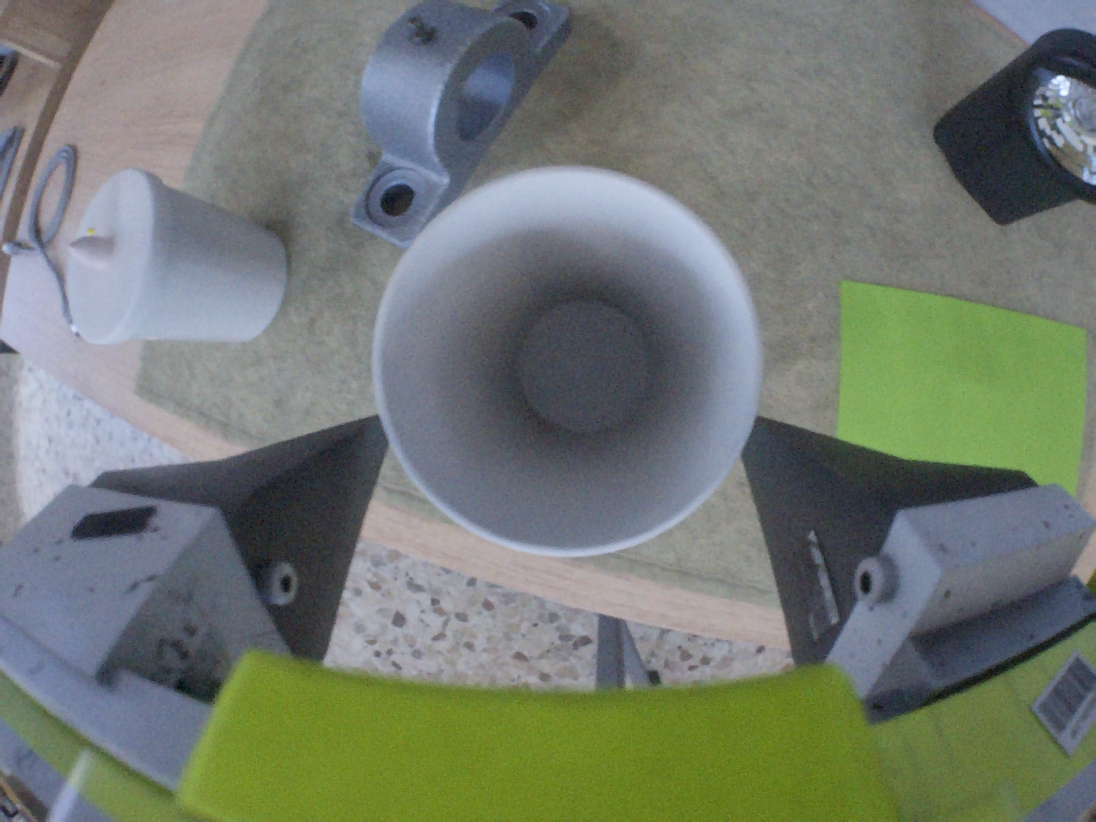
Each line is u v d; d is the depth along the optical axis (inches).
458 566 8.64
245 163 8.57
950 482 2.09
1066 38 2.41
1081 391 6.76
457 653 39.84
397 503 8.60
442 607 39.67
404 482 8.56
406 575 39.83
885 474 2.33
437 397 4.93
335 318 8.50
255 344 8.74
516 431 6.53
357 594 40.53
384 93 5.86
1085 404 6.77
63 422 45.20
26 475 47.94
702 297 4.45
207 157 8.69
